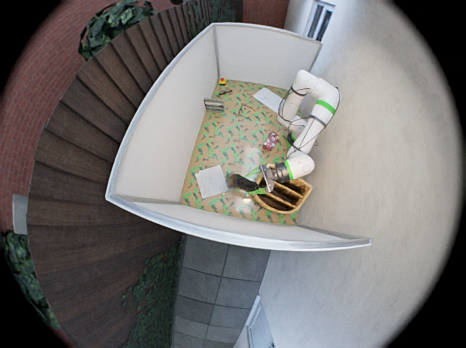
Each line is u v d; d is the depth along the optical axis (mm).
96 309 191
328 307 332
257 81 1287
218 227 442
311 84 528
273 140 1018
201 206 1000
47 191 151
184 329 1194
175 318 1288
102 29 334
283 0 1267
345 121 640
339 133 714
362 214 425
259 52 918
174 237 1301
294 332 394
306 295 567
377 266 214
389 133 290
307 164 557
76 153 271
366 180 443
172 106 645
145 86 529
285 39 706
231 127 1163
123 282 476
